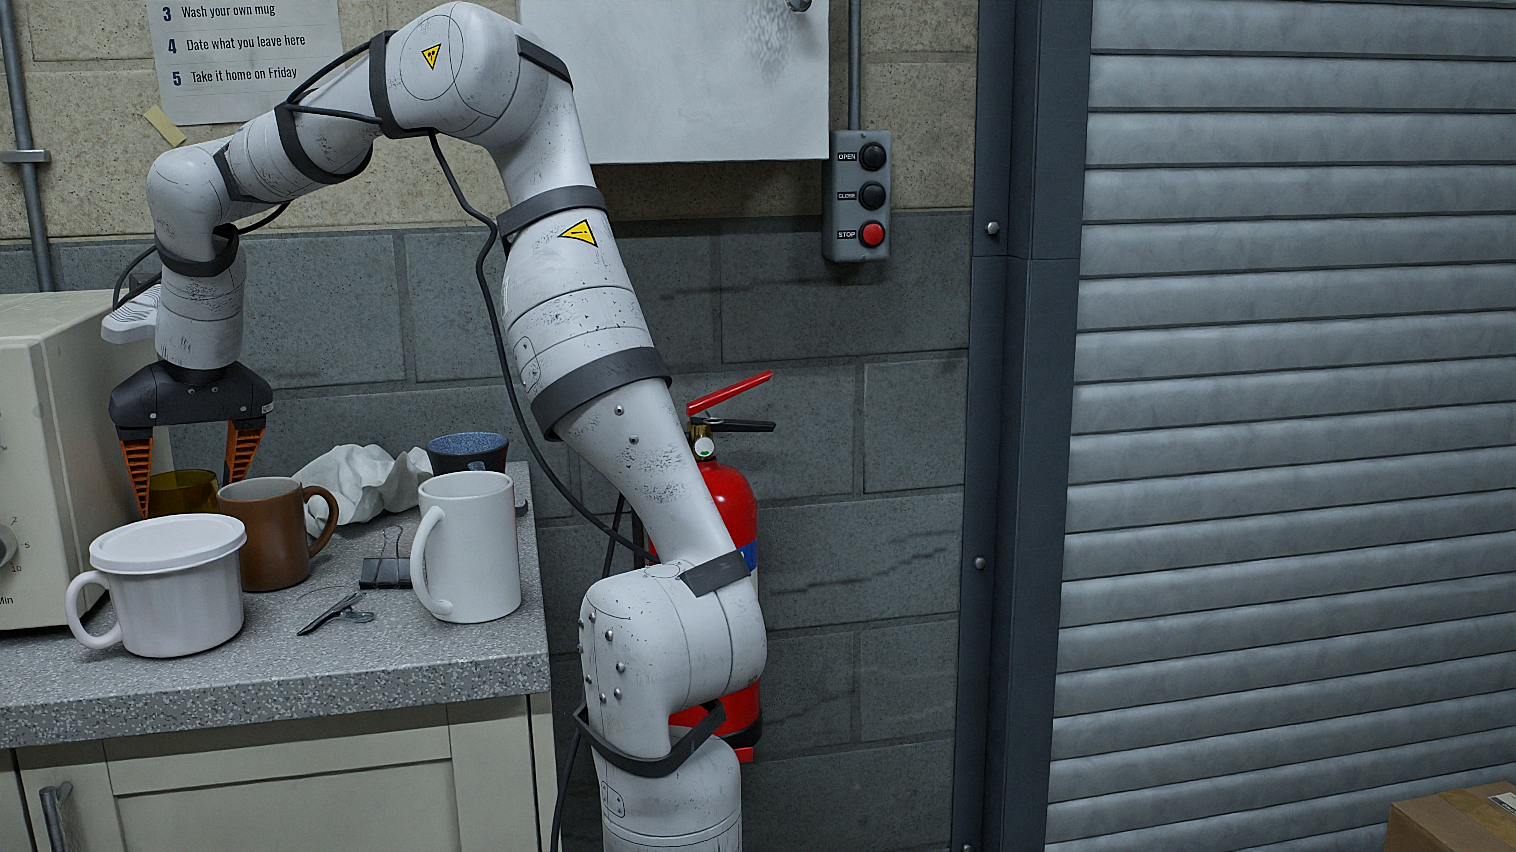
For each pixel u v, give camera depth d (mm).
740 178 1510
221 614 974
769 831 1767
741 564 714
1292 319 1687
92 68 1312
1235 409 1697
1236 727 1848
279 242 1404
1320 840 1957
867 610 1710
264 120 889
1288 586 1800
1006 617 1701
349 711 945
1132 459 1678
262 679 923
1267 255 1645
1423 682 1915
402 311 1458
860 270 1577
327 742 989
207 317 1007
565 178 800
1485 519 1858
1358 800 1951
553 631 1608
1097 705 1774
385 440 1492
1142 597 1742
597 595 688
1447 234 1706
